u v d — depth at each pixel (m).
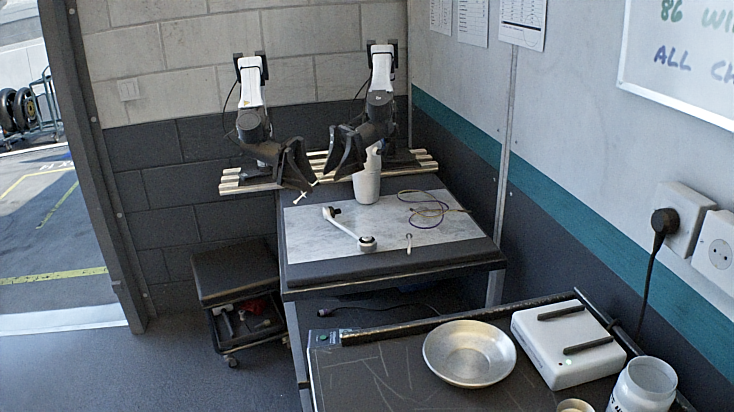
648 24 0.589
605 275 0.807
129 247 2.016
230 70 1.776
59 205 3.526
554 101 0.903
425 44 1.656
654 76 0.600
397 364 0.699
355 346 0.739
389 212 1.329
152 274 2.112
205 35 1.694
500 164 1.188
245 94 1.152
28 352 1.951
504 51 1.079
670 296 0.642
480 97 1.258
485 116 1.245
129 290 2.002
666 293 0.650
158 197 1.950
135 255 2.041
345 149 1.090
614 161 0.746
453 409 0.615
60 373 1.841
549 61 0.896
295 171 1.058
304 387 1.191
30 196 3.752
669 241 0.584
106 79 1.683
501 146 1.175
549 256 1.004
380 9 1.783
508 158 1.142
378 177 1.343
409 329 0.755
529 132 1.023
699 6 0.491
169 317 2.221
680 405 0.549
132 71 1.691
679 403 0.551
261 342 1.913
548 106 0.929
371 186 1.339
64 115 1.594
